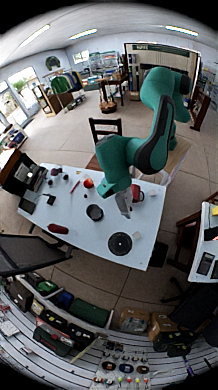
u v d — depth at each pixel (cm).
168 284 105.9
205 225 60.4
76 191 83.7
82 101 317.4
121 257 62.9
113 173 34.6
